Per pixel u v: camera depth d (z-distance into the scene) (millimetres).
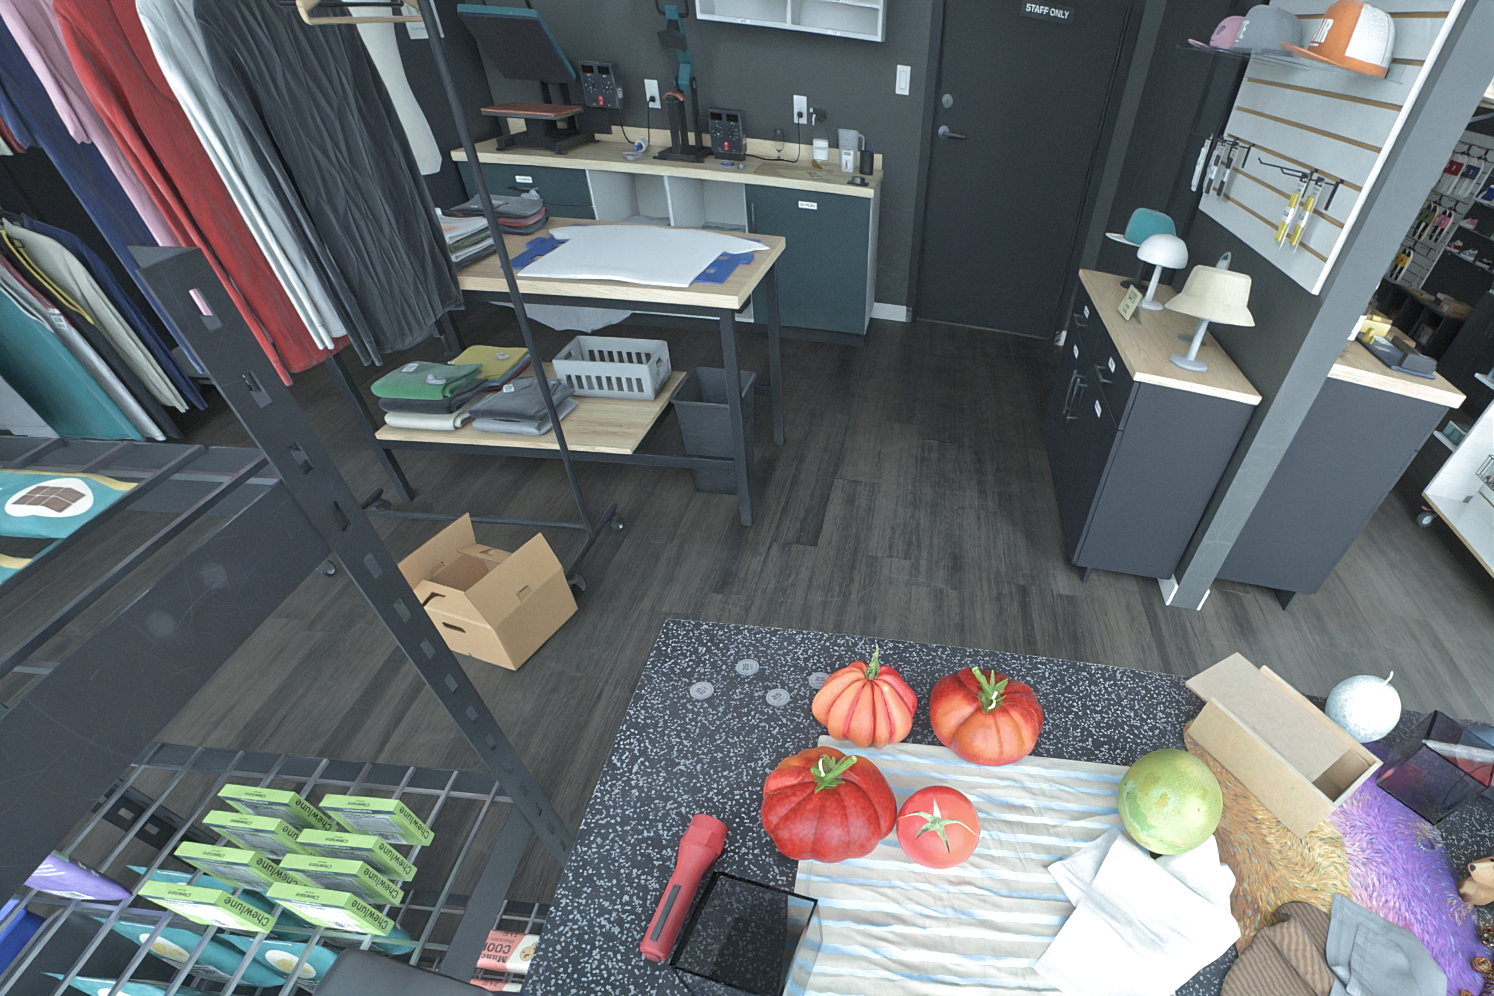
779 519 2380
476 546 1833
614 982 457
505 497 2307
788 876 525
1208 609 2368
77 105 972
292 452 327
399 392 1921
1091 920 510
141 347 2139
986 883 540
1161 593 2387
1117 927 510
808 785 499
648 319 3432
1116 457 1926
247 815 482
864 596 2158
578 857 511
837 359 3397
